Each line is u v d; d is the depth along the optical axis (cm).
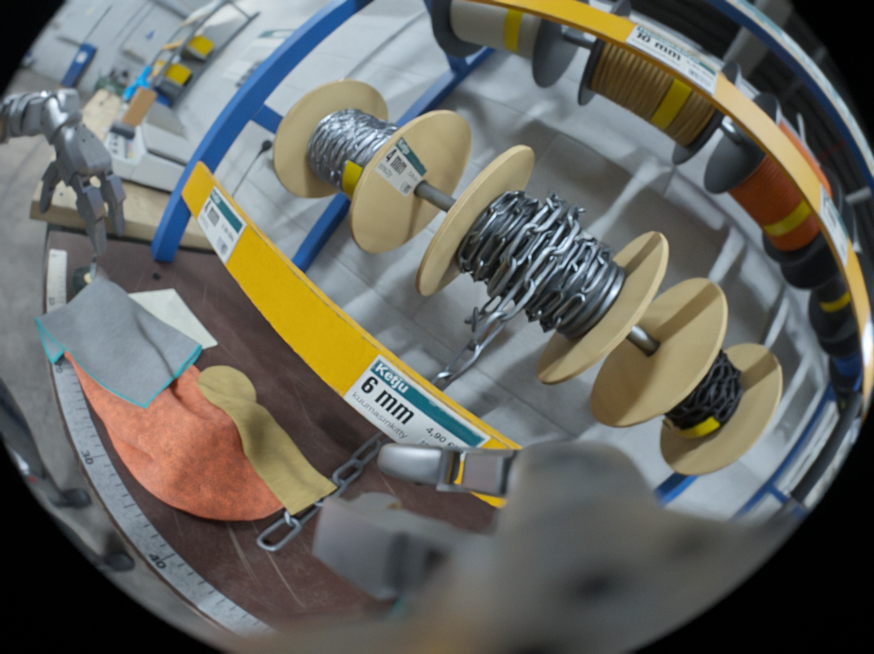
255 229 25.1
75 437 5.8
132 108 47.6
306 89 83.5
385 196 34.4
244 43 111.6
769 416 12.6
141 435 10.6
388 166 30.5
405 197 38.4
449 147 37.9
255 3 130.4
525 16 31.6
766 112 15.6
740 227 42.8
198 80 124.2
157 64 112.7
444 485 10.5
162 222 32.8
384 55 75.5
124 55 203.5
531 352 56.8
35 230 44.8
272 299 23.6
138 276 27.5
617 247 53.5
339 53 81.9
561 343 34.5
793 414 24.9
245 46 109.8
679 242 48.9
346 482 24.0
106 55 159.4
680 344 23.6
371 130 36.9
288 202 78.5
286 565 10.5
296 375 37.4
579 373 23.5
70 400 7.7
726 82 12.7
